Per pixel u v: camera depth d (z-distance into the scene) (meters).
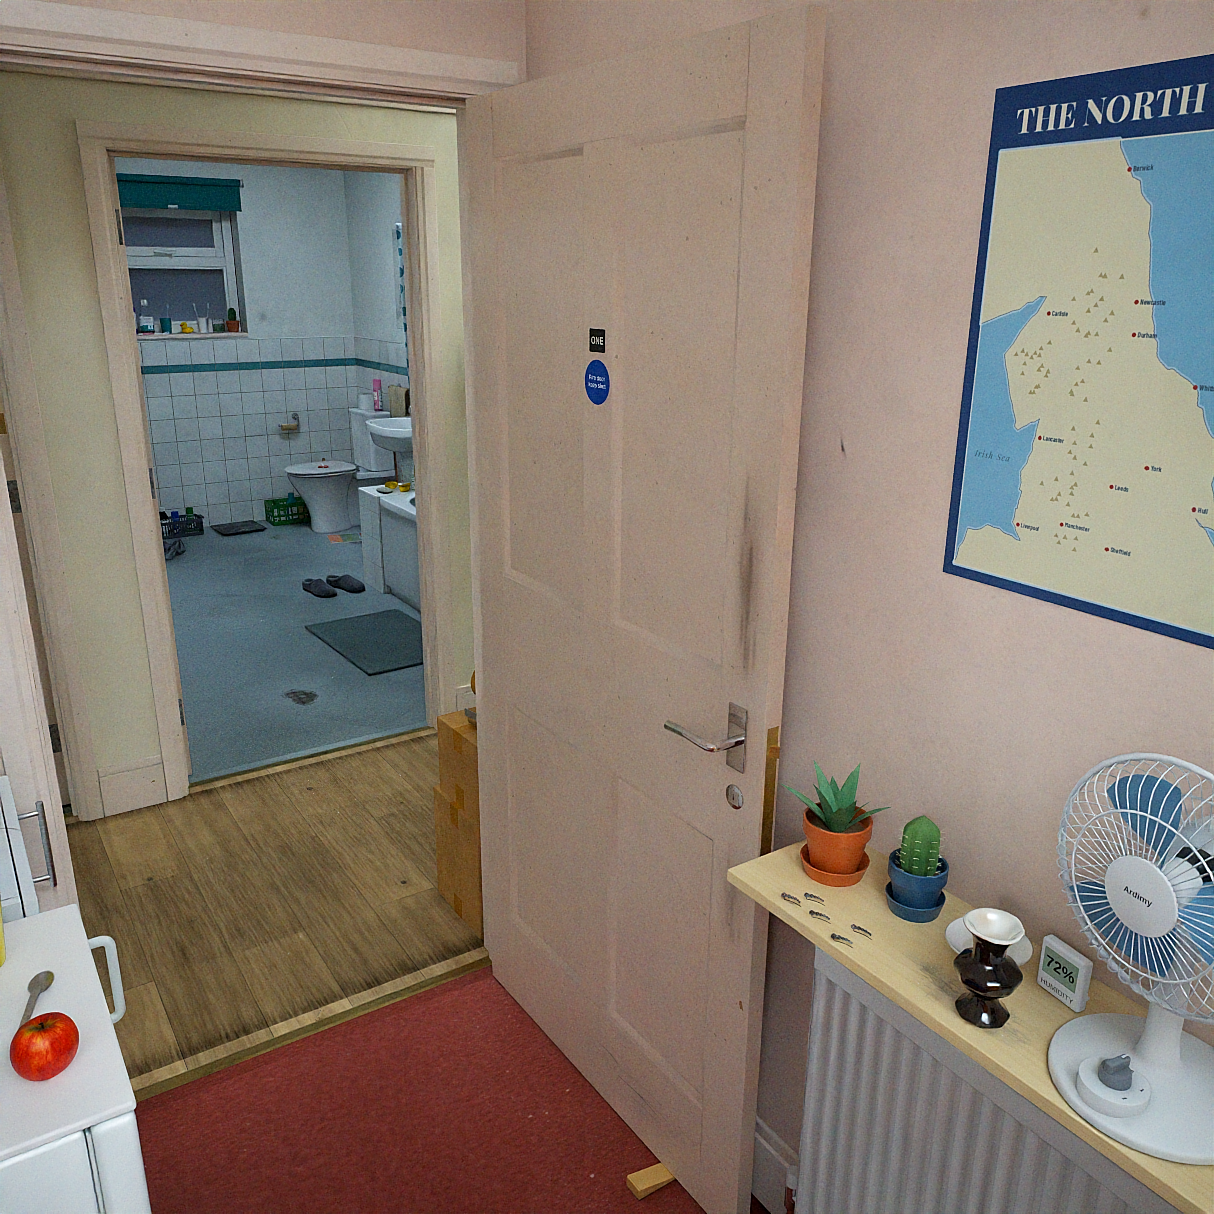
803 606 1.646
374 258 6.911
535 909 2.379
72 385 3.022
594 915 2.129
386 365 7.022
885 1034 1.509
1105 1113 1.072
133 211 6.631
